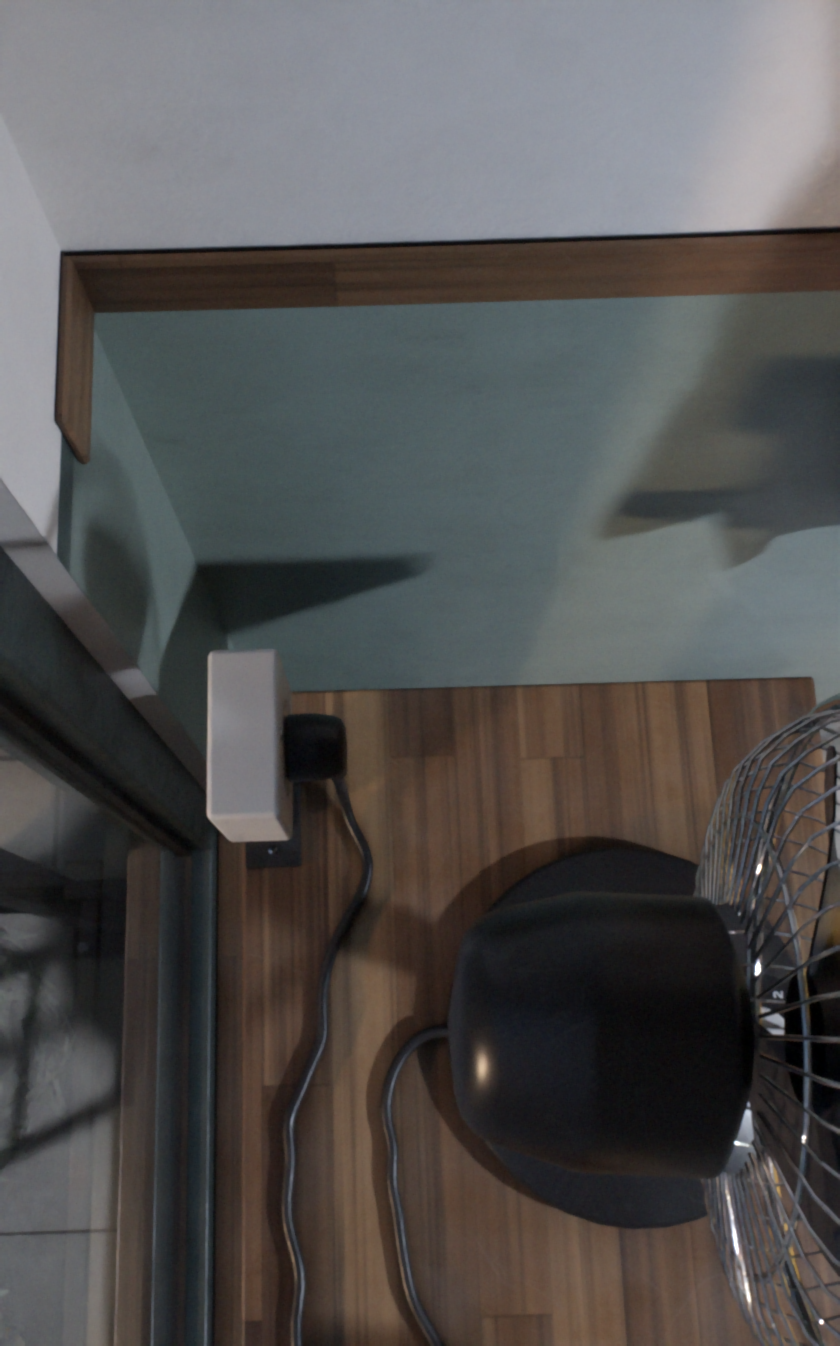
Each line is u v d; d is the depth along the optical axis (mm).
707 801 788
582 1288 717
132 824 1027
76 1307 1223
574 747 797
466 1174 733
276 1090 746
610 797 789
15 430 533
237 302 657
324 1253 723
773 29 495
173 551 928
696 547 1041
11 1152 1248
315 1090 745
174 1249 1140
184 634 968
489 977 467
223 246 620
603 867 760
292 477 884
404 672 1391
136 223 601
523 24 488
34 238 573
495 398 780
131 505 776
